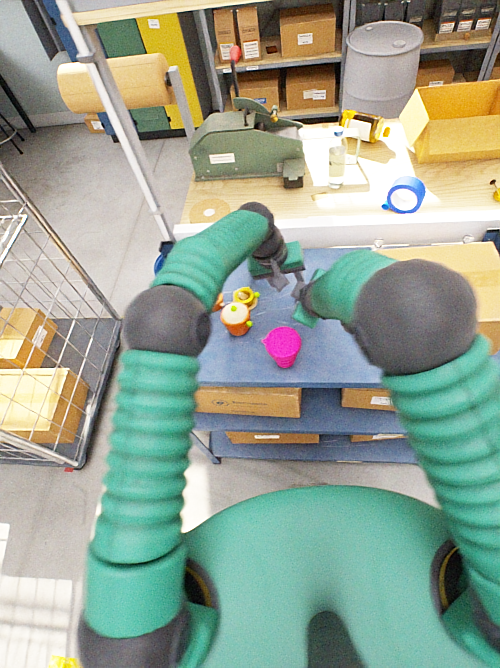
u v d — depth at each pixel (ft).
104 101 2.681
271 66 8.990
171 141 10.828
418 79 9.205
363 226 3.595
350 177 4.516
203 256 1.444
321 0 9.035
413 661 1.372
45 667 4.676
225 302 3.529
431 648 1.384
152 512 1.142
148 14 2.250
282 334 2.899
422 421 0.934
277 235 2.183
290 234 3.751
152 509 1.147
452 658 1.360
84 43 2.394
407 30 7.642
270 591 1.544
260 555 1.619
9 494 5.924
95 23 2.491
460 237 3.621
